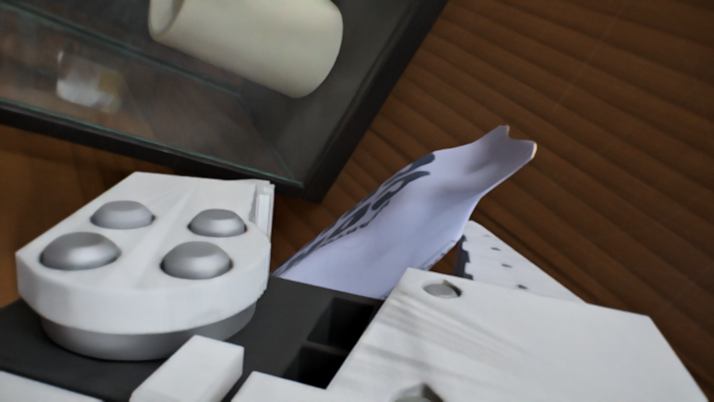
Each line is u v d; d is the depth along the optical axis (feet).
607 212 0.548
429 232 0.273
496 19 0.714
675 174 0.507
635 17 0.568
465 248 0.306
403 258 0.281
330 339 0.195
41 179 1.100
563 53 0.626
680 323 0.479
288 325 0.166
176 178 0.230
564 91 0.614
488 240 0.334
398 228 0.278
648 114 0.537
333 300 0.190
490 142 0.363
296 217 0.983
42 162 1.166
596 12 0.604
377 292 0.290
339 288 0.296
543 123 0.627
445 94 0.757
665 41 0.539
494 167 0.264
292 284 0.195
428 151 0.760
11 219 0.930
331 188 0.919
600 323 0.167
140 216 0.170
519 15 0.686
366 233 0.292
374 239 0.286
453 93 0.746
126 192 0.201
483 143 0.377
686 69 0.519
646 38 0.555
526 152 0.242
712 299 0.464
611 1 0.593
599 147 0.569
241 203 0.206
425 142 0.768
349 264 0.291
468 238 0.331
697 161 0.495
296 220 0.981
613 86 0.571
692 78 0.513
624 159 0.546
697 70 0.511
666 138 0.519
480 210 0.670
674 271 0.491
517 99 0.662
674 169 0.508
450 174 0.331
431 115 0.770
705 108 0.499
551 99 0.625
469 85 0.727
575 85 0.605
